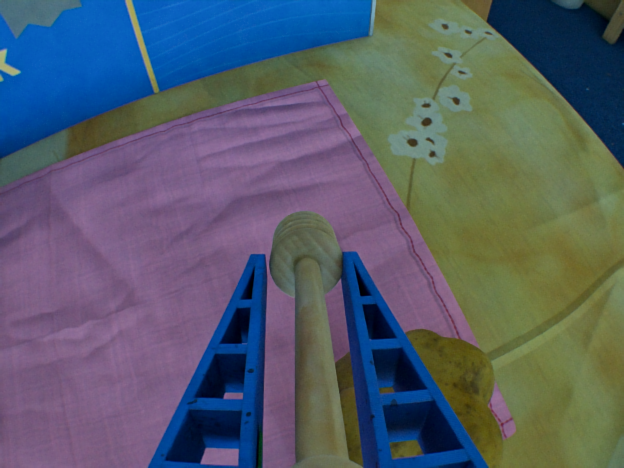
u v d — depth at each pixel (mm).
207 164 256
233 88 295
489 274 218
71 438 169
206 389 81
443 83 299
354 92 292
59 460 163
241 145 264
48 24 209
